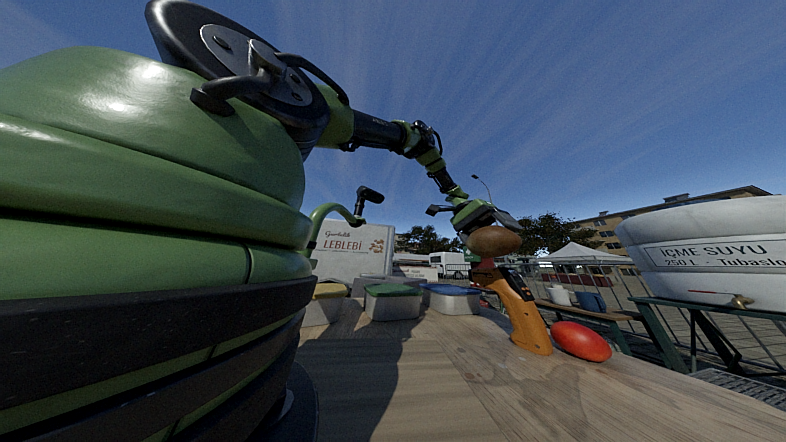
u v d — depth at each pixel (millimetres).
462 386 131
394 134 213
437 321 311
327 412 104
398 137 223
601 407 125
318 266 2326
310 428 62
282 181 78
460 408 110
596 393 139
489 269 285
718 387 153
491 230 231
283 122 88
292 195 86
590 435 103
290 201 85
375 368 150
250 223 53
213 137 56
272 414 65
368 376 139
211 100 55
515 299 236
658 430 108
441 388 128
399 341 205
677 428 110
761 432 109
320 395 117
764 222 722
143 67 50
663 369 179
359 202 496
